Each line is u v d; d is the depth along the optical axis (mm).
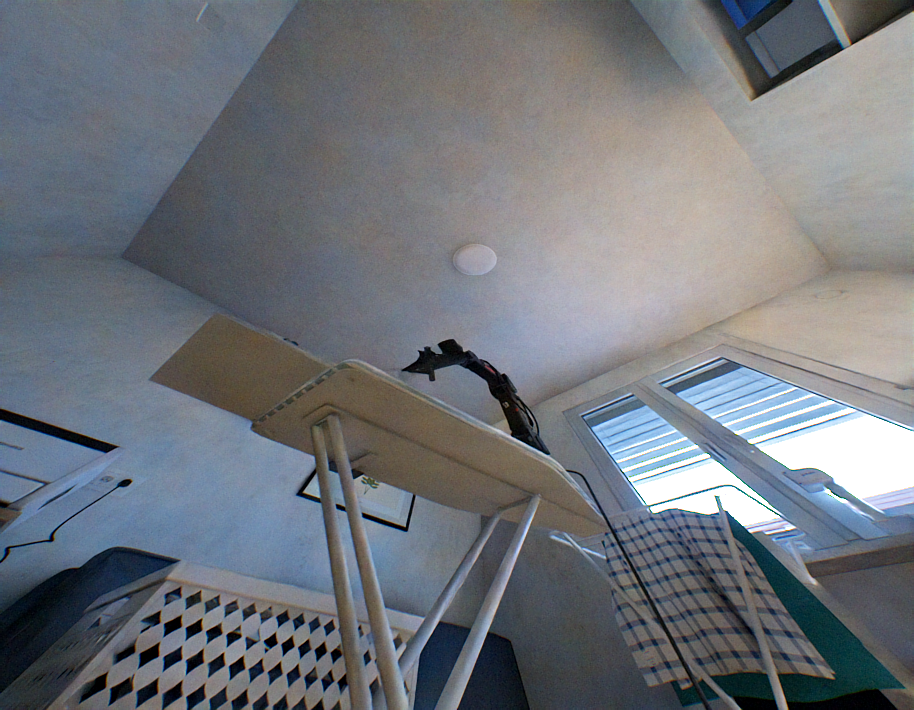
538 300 1965
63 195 1320
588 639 1052
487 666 943
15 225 1304
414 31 1267
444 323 2082
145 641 372
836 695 487
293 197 1646
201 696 390
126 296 1629
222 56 1231
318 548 1152
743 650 530
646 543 751
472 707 819
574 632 1092
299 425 529
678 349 2033
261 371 469
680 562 673
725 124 1415
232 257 1847
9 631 538
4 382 1005
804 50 852
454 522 1673
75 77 1006
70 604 588
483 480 598
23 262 1428
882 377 1184
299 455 1443
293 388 489
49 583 660
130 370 1298
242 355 452
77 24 905
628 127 1436
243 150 1526
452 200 1636
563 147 1488
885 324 1349
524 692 940
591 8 1218
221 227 1746
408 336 2150
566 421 2102
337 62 1328
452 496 652
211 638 439
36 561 747
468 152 1509
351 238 1765
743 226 1678
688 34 1180
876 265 1581
